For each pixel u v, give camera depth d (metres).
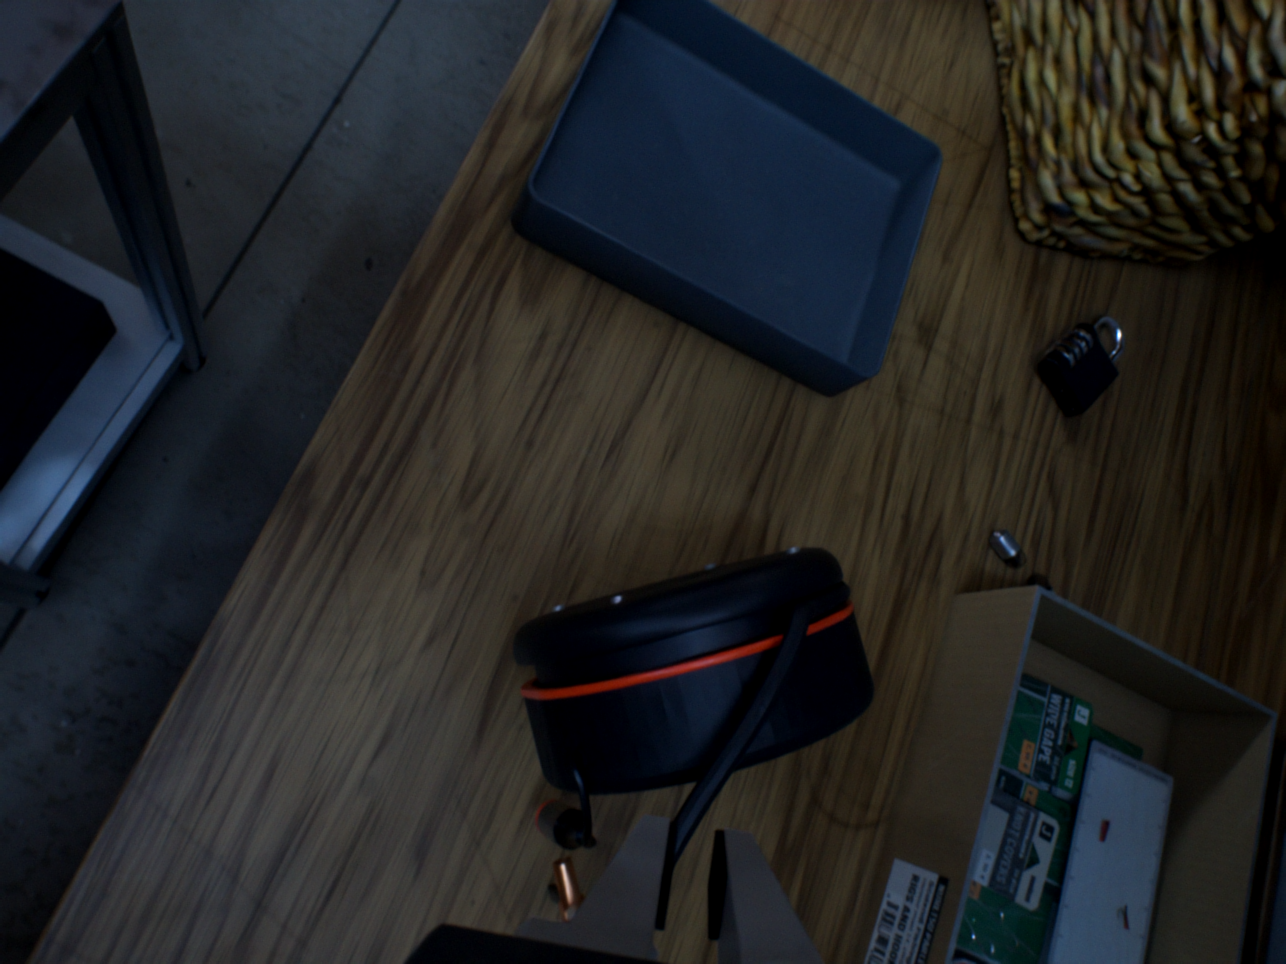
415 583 0.549
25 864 1.152
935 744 0.622
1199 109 0.613
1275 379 0.815
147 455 1.285
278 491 1.336
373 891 0.510
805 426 0.664
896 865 0.601
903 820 0.616
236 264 1.375
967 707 0.610
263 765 0.503
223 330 1.351
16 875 1.146
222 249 1.372
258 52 1.447
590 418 0.607
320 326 1.401
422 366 0.575
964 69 0.786
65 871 1.164
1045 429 0.741
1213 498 0.793
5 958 1.127
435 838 0.526
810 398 0.670
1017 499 0.718
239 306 1.365
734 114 0.690
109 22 0.630
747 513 0.634
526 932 0.117
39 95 0.600
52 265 1.153
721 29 0.653
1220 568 0.778
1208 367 0.821
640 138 0.658
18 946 1.134
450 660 0.548
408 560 0.550
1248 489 0.788
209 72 1.415
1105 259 0.802
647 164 0.656
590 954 0.104
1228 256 0.859
